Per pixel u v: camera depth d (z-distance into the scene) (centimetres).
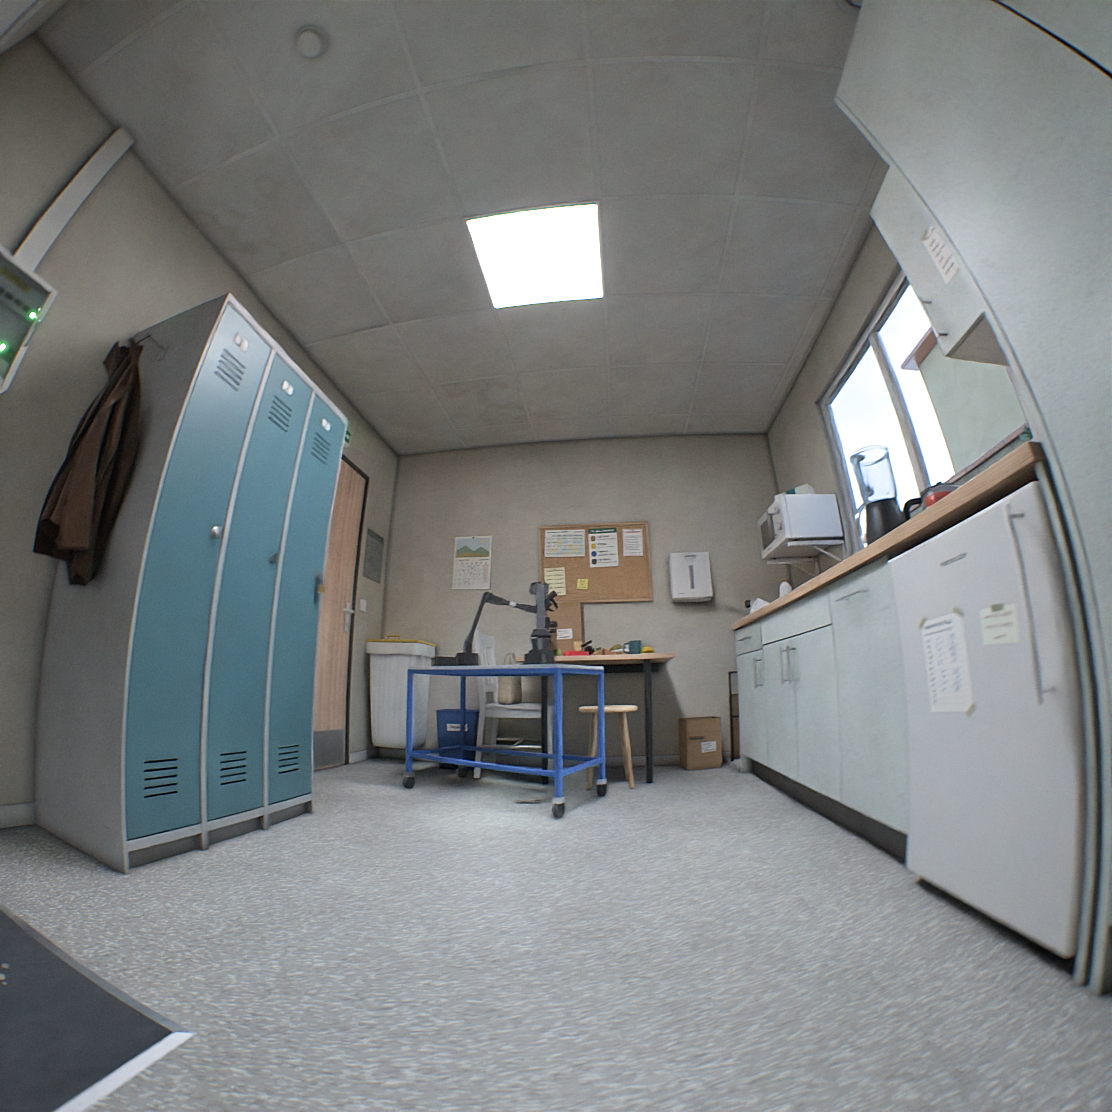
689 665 311.4
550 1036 50.4
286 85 100.7
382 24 87.4
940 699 80.4
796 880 98.5
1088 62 21.9
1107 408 37.9
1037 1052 24.6
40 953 38.5
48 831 81.5
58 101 68.5
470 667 219.3
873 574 113.8
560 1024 53.4
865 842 114.0
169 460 106.4
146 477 105.2
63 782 84.7
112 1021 32.9
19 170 66.3
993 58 34.4
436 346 255.6
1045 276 43.2
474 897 101.9
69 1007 31.5
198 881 84.7
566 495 355.8
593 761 211.3
